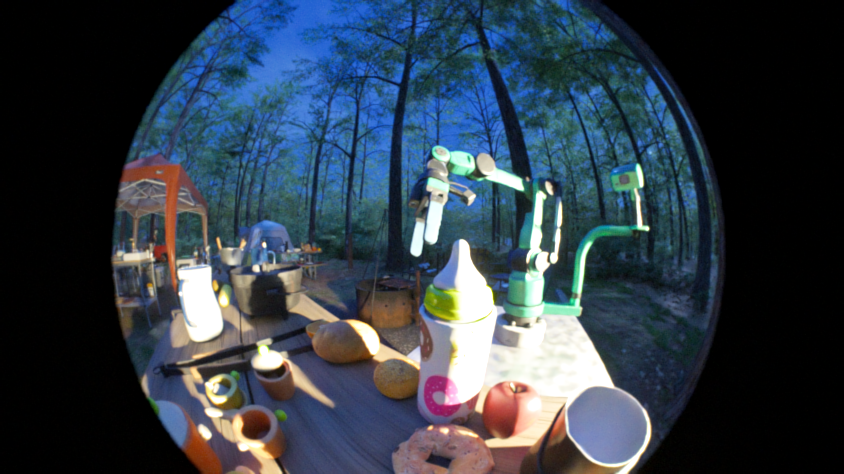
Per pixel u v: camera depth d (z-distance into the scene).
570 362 0.240
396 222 6.059
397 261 6.160
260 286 0.289
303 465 0.057
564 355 0.270
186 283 0.128
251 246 5.314
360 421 0.141
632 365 0.504
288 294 0.334
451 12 2.070
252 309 0.282
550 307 0.370
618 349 0.797
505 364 0.295
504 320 0.417
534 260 0.356
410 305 2.101
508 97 3.617
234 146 11.281
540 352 0.309
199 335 0.139
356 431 0.124
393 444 0.113
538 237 0.375
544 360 0.276
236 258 0.888
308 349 0.256
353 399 0.176
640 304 1.357
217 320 0.200
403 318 2.022
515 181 0.384
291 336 0.287
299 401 0.145
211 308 0.189
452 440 0.101
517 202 3.983
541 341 0.353
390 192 6.060
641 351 0.551
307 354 0.256
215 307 0.205
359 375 0.229
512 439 0.102
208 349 0.138
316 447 0.086
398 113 5.757
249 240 5.943
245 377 0.141
